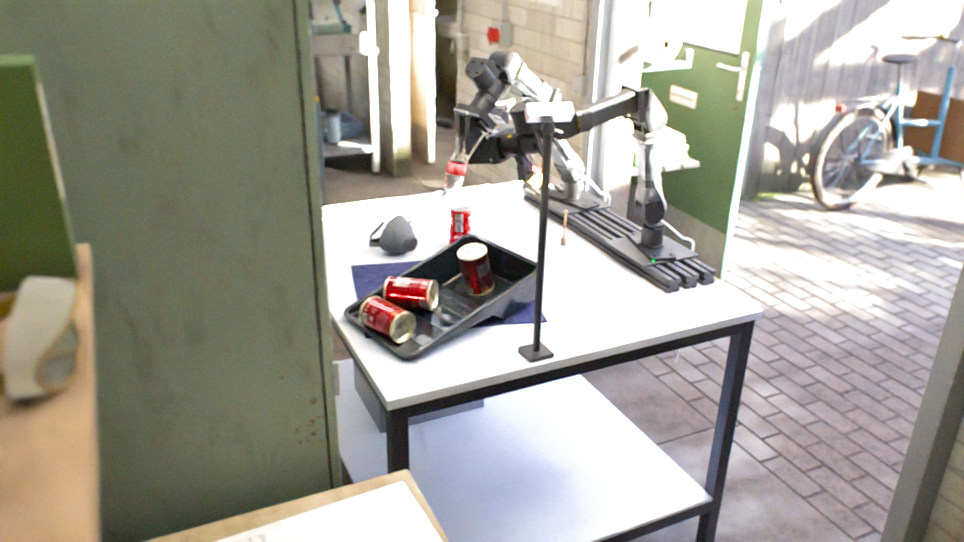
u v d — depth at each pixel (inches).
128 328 41.83
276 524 45.71
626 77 115.28
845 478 103.51
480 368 65.78
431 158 227.00
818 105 205.87
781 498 99.56
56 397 25.08
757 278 160.79
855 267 167.13
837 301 151.82
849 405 119.26
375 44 214.62
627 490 86.73
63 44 35.54
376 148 214.56
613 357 70.77
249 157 41.11
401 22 201.37
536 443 94.08
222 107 39.56
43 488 21.17
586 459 91.52
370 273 82.20
